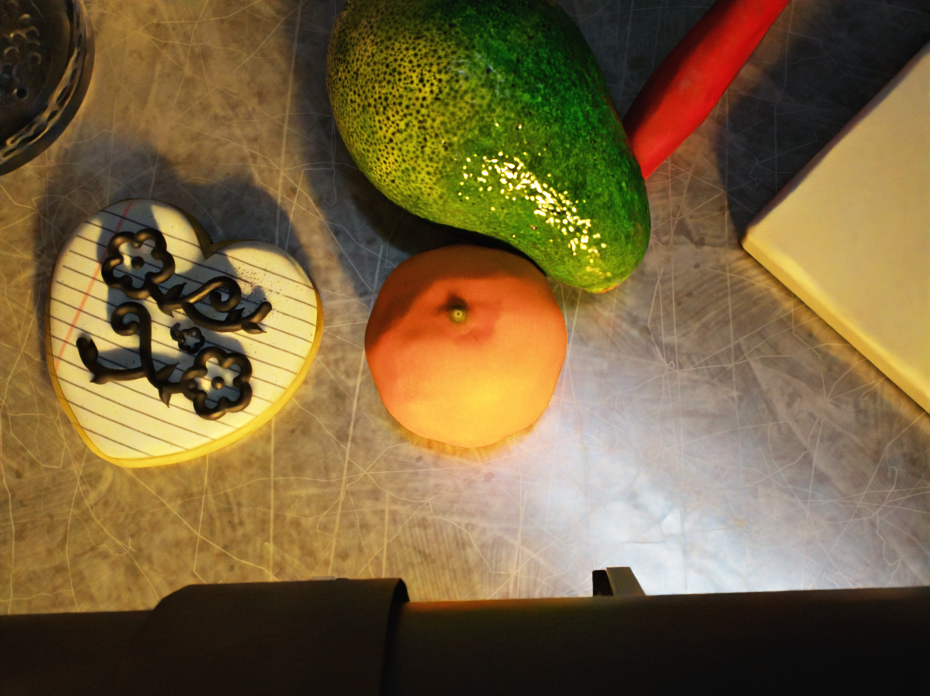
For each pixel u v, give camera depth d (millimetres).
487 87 298
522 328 314
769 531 344
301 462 359
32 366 372
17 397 370
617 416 355
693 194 368
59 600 356
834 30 375
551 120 305
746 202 366
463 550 350
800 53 375
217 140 383
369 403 361
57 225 381
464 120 300
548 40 306
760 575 342
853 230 345
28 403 369
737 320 358
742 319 358
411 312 316
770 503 346
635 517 348
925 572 339
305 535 354
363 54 307
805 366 354
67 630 51
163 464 359
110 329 360
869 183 348
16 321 375
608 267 327
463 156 304
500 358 312
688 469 350
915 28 374
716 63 355
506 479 353
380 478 356
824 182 349
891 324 338
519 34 302
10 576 358
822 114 370
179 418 353
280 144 381
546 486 352
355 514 354
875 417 349
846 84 371
